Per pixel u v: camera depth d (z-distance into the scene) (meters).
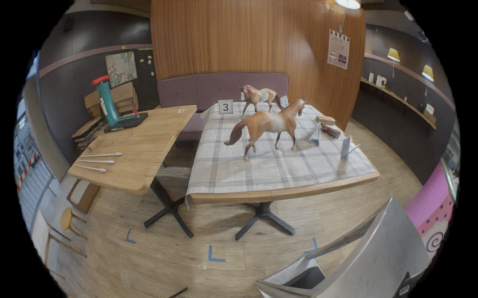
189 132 1.050
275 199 0.287
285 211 0.974
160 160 0.385
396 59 0.792
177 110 0.685
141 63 2.137
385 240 0.115
